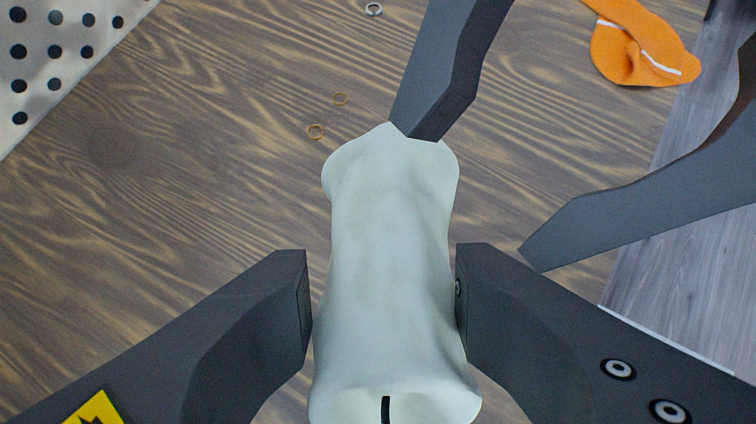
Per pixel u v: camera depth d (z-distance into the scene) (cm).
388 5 63.6
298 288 10.8
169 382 7.0
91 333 46.4
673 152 137.6
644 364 7.0
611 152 53.4
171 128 56.2
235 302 9.5
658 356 7.2
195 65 60.2
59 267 49.3
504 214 50.6
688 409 6.1
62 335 46.4
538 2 63.2
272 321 9.9
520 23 61.7
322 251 49.4
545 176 52.4
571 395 7.6
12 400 43.9
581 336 7.8
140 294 47.9
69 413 6.4
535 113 55.8
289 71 59.3
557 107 56.1
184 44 61.7
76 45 56.9
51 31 53.2
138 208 52.0
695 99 145.2
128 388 6.9
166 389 6.9
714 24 157.7
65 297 48.0
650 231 10.0
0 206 52.5
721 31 156.4
